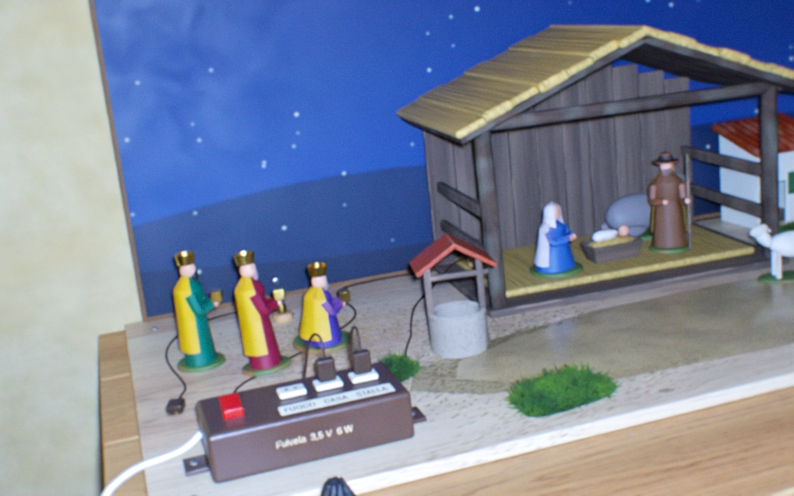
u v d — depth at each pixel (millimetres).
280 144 1096
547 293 1020
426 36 1125
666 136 1209
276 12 1068
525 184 1172
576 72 930
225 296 1110
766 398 773
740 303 952
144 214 1065
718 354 836
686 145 1218
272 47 1074
